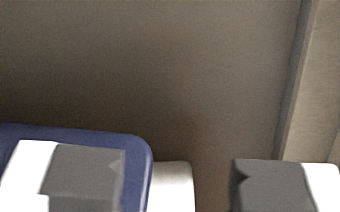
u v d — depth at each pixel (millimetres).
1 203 85
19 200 86
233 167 102
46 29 649
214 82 744
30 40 663
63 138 533
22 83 731
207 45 682
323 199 92
